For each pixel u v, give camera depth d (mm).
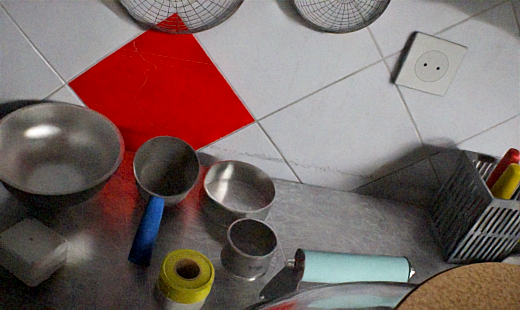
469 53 637
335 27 611
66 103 617
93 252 526
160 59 631
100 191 605
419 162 757
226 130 706
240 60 637
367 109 691
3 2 561
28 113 588
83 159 622
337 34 617
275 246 561
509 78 663
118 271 516
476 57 641
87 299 475
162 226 589
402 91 674
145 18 593
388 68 651
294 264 435
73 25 592
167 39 613
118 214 583
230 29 608
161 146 613
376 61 644
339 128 710
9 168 556
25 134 594
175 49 623
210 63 638
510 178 609
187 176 635
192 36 612
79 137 630
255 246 604
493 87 672
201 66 640
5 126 557
